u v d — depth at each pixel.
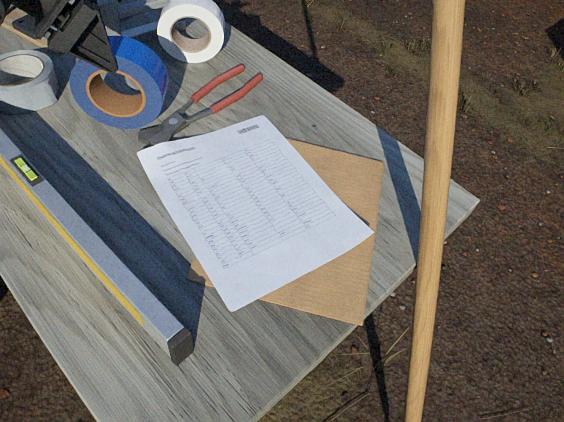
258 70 0.821
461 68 2.325
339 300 0.549
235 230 0.594
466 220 1.677
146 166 0.639
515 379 1.313
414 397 0.764
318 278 0.565
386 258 0.599
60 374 1.174
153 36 0.839
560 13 2.955
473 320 1.423
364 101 2.047
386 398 1.241
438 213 0.520
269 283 0.552
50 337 0.482
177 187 0.631
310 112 0.764
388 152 0.726
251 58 0.842
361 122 0.764
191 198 0.621
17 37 0.809
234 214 0.610
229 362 0.491
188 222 0.595
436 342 1.360
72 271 0.534
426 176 0.499
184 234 0.583
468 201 0.681
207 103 0.748
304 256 0.582
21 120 0.678
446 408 1.239
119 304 0.516
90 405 0.445
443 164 0.480
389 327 1.374
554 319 1.456
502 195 1.782
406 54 2.339
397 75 2.208
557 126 2.122
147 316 0.457
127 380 0.465
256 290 0.544
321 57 2.234
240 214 0.611
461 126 2.020
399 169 0.705
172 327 0.453
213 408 0.459
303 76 0.825
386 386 1.262
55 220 0.528
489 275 1.536
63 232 0.531
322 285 0.559
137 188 0.622
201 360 0.488
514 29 2.693
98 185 0.618
